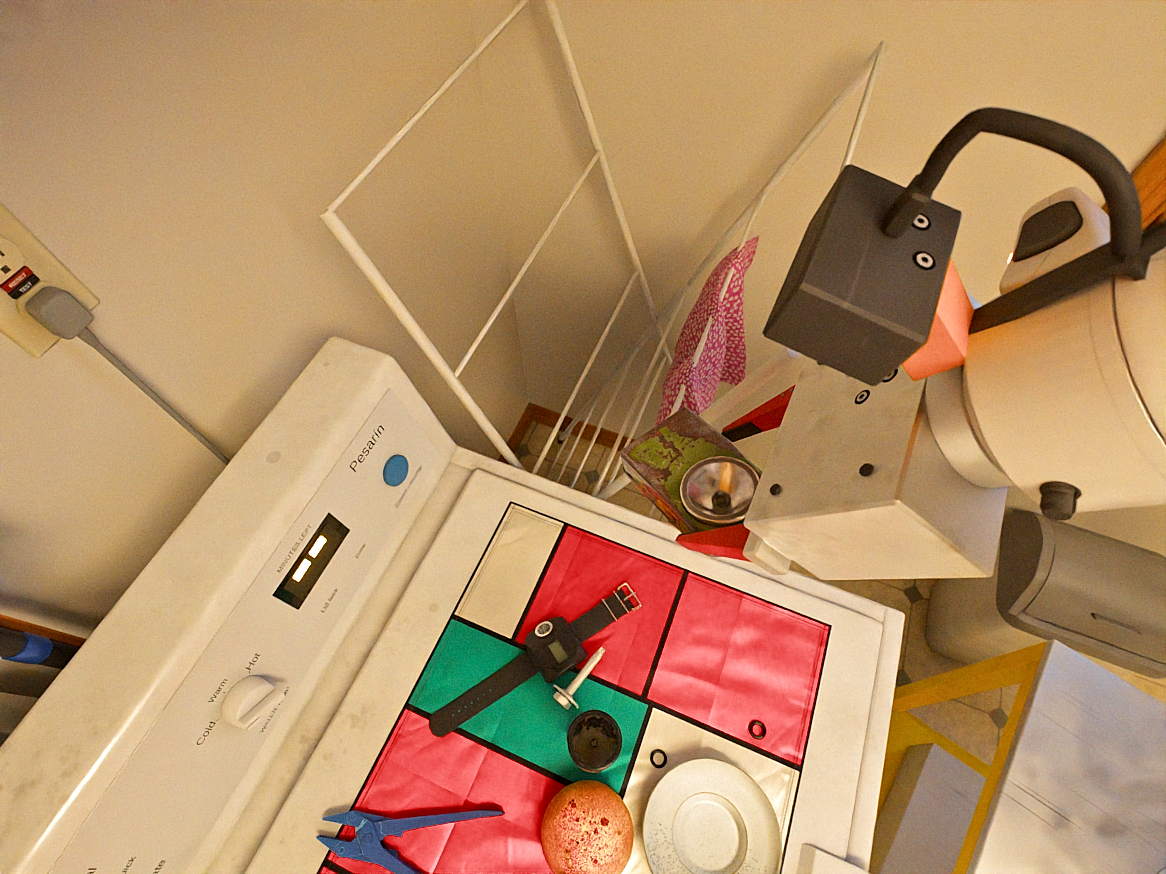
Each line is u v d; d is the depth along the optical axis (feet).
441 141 3.036
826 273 0.648
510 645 2.026
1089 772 2.353
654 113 2.958
